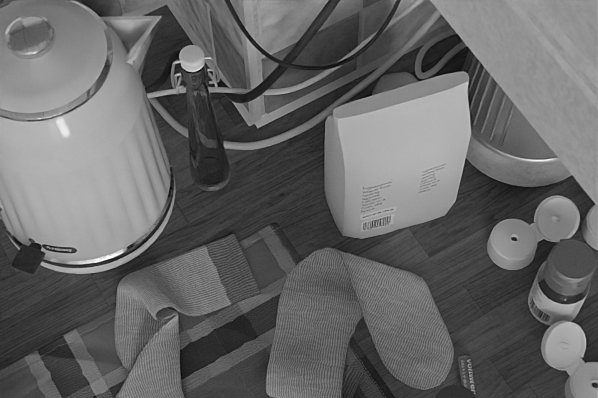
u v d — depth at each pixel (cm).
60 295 98.8
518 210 102.3
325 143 95.5
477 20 53.0
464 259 100.1
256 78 100.6
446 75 89.3
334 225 101.8
